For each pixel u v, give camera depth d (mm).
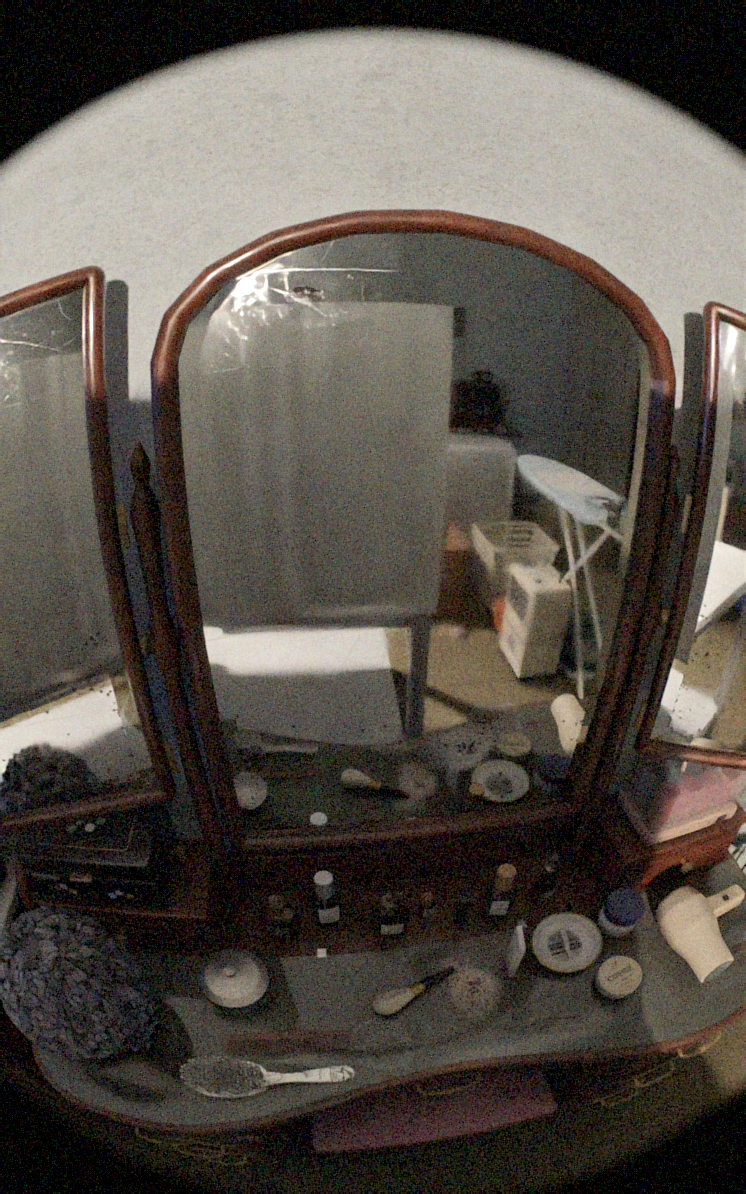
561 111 364
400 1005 570
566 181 415
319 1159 755
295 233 362
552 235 449
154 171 361
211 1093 432
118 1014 418
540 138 386
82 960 425
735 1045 875
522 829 794
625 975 574
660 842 704
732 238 445
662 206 428
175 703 570
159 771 594
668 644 616
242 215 407
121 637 513
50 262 385
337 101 349
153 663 613
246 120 348
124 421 487
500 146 392
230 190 390
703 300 489
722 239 447
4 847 700
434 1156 765
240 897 737
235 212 404
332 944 690
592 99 351
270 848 696
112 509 460
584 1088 628
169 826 683
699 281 477
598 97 348
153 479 520
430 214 366
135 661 529
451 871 813
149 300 433
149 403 483
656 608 598
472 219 371
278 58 305
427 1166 737
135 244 400
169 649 538
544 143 389
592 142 386
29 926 432
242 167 379
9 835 687
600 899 738
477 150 394
